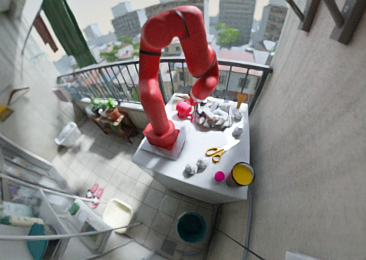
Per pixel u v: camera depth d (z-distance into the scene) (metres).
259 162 0.499
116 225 0.893
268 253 0.208
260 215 0.338
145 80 0.371
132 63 0.773
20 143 0.985
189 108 0.601
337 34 0.098
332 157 0.140
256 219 0.352
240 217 0.497
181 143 0.523
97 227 0.537
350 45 0.088
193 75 0.331
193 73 0.320
